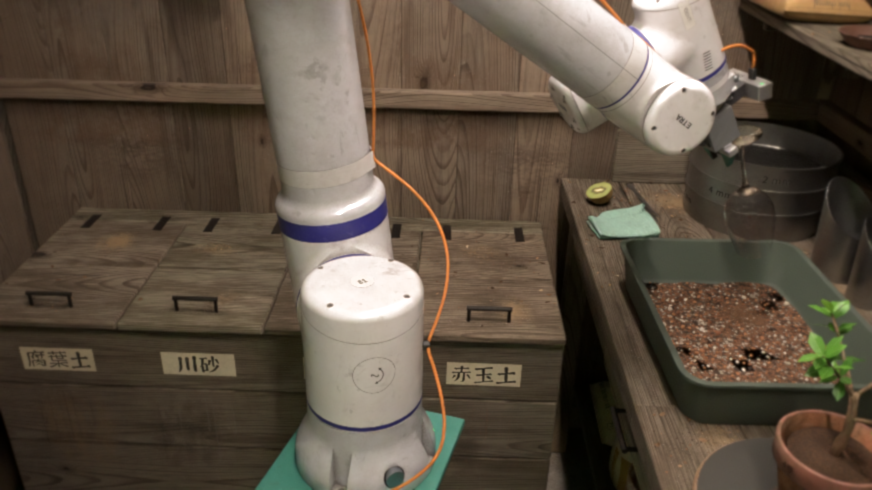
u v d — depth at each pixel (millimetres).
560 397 2078
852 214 1447
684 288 1387
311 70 932
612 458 1744
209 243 1778
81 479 1699
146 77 1821
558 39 859
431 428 1070
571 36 859
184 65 1805
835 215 1456
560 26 851
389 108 1835
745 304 1340
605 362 1450
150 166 1927
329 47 929
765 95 1148
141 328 1478
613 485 1766
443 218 1965
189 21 1757
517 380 1530
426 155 1887
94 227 1842
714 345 1226
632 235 1563
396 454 997
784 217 1534
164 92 1805
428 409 1573
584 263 1521
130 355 1537
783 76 1767
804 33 1376
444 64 1782
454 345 1497
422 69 1789
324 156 986
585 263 1510
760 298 1361
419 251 1800
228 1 1733
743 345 1227
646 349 1221
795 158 1723
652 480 995
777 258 1388
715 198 1587
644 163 1819
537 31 851
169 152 1907
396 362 936
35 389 1586
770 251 1387
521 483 1658
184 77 1818
